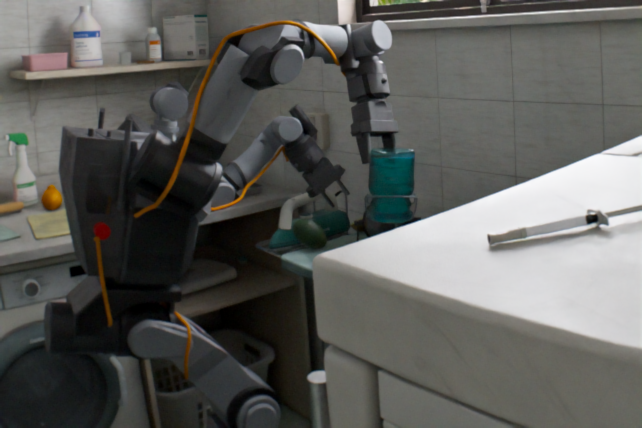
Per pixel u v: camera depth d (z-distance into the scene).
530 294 0.306
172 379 2.303
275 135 1.854
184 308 2.000
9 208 1.923
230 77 1.206
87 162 1.232
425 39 1.860
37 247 1.624
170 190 1.185
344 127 2.123
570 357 0.256
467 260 0.361
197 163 1.202
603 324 0.264
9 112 2.168
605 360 0.244
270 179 2.443
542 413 0.265
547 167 1.578
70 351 1.228
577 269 0.332
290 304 2.291
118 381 1.743
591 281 0.313
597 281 0.312
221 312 2.673
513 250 0.371
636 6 1.474
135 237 1.261
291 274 2.276
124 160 1.237
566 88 1.537
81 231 1.215
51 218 1.899
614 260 0.338
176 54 2.496
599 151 1.474
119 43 2.476
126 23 2.500
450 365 0.305
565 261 0.345
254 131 2.508
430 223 0.438
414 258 0.371
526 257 0.358
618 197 0.460
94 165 1.240
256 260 2.440
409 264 0.361
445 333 0.307
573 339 0.257
